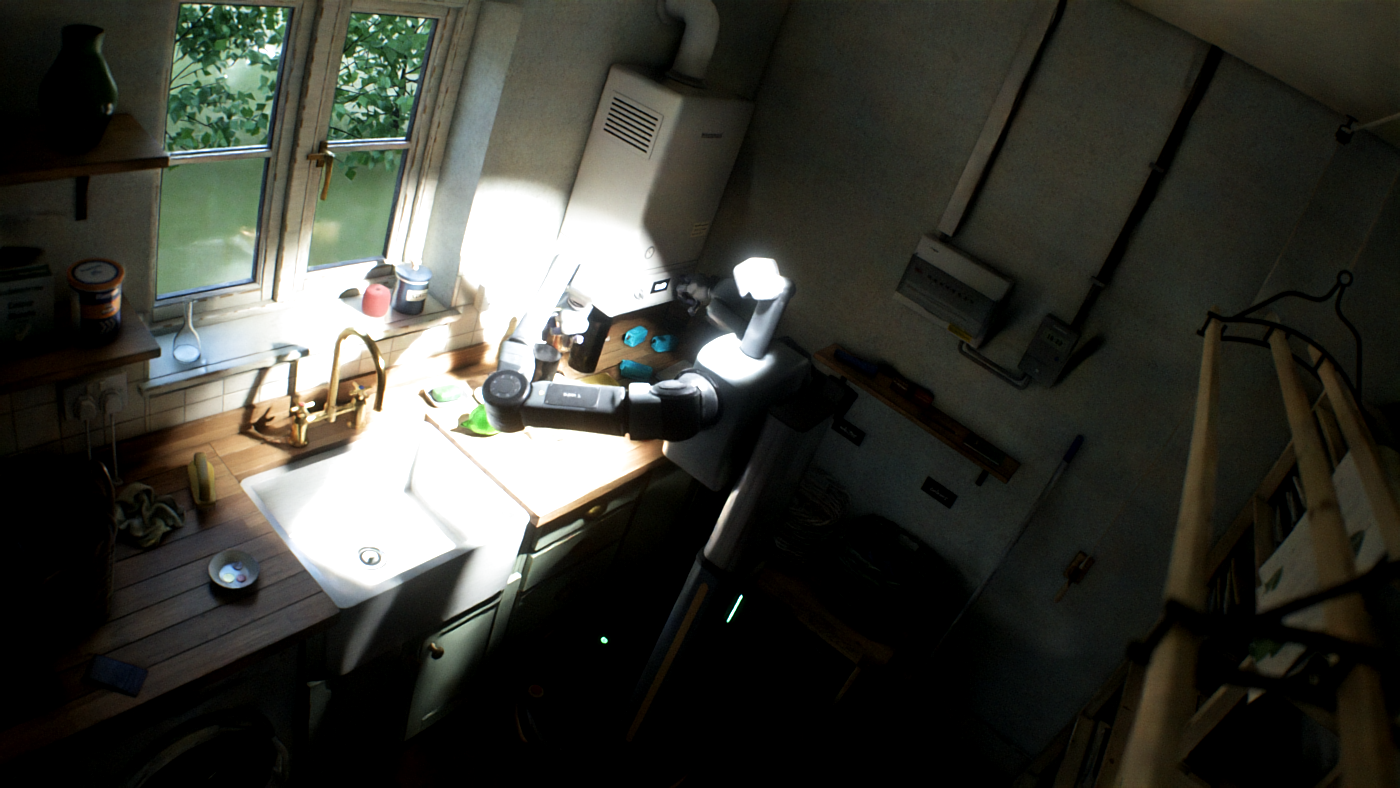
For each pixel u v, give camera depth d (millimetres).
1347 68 1343
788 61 2928
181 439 1784
